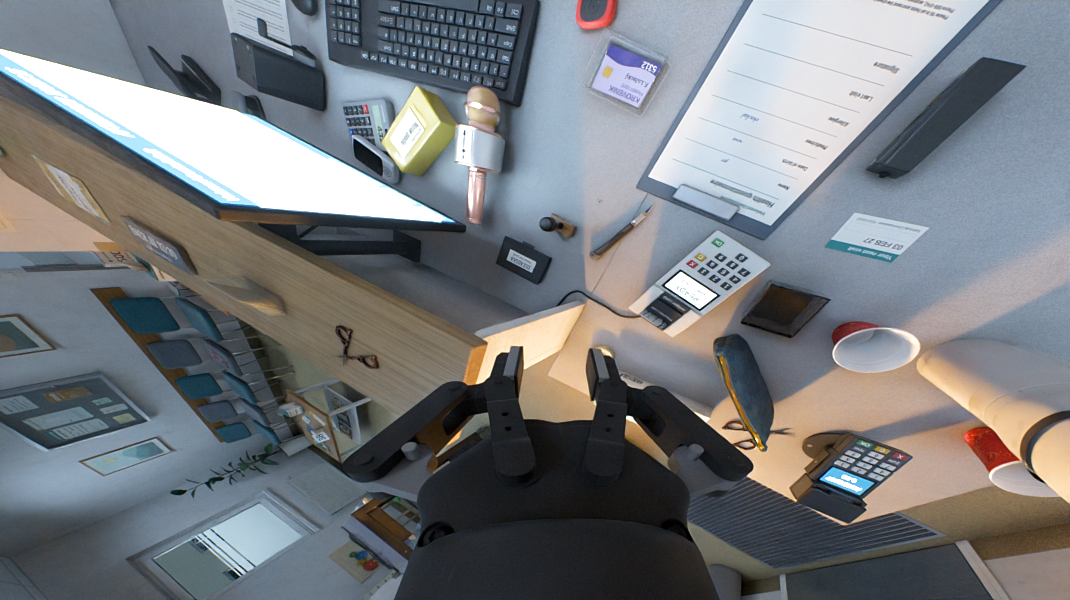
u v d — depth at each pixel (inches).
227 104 31.24
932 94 12.83
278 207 12.90
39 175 27.93
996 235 14.09
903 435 20.31
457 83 19.88
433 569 2.31
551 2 16.45
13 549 127.02
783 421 23.44
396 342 16.67
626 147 18.46
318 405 157.95
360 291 15.57
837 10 12.66
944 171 13.76
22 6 28.18
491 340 16.65
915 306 16.62
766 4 13.35
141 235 23.58
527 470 3.49
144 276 102.23
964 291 15.51
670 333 20.71
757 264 17.78
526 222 23.89
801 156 15.36
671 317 20.08
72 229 38.28
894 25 12.27
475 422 97.65
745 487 63.59
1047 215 13.19
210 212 11.42
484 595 1.99
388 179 26.51
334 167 20.22
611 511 3.43
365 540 73.78
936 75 12.54
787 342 20.35
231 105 31.07
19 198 34.31
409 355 16.80
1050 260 13.80
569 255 23.80
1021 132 12.40
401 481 3.84
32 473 114.97
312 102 25.11
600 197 20.59
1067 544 40.74
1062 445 9.44
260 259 18.32
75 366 104.32
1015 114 12.24
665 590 2.12
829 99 14.00
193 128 16.47
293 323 21.15
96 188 23.62
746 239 18.31
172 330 112.28
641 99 16.83
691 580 2.33
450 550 2.37
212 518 161.22
